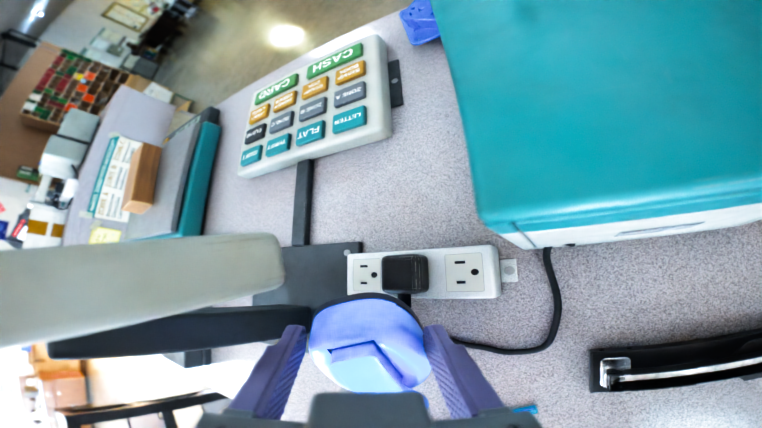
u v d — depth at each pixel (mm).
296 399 323
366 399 71
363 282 284
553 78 103
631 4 86
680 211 90
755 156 56
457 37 134
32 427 2925
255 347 385
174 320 209
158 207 549
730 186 62
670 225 125
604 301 193
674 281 166
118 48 5781
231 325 250
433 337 165
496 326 233
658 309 167
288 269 375
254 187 480
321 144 372
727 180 62
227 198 520
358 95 350
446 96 323
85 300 68
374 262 283
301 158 406
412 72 360
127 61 5648
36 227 590
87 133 706
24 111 2669
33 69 2866
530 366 207
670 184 73
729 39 61
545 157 99
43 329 56
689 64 72
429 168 312
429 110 331
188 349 211
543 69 106
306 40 2303
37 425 3027
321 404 69
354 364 162
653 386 130
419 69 355
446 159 303
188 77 4058
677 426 124
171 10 5879
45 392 3246
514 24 118
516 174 104
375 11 1906
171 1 5605
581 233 143
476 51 126
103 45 5508
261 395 105
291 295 361
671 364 141
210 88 3239
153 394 2313
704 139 68
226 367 411
